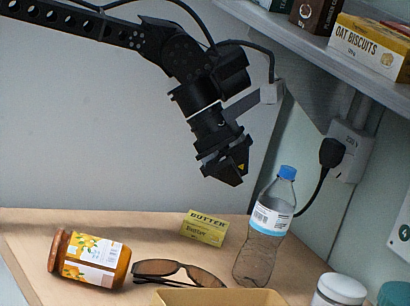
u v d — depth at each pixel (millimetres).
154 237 1503
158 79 1512
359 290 1335
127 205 1619
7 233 1392
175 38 1262
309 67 1471
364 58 1157
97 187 1574
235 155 1399
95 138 1521
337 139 1498
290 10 1371
